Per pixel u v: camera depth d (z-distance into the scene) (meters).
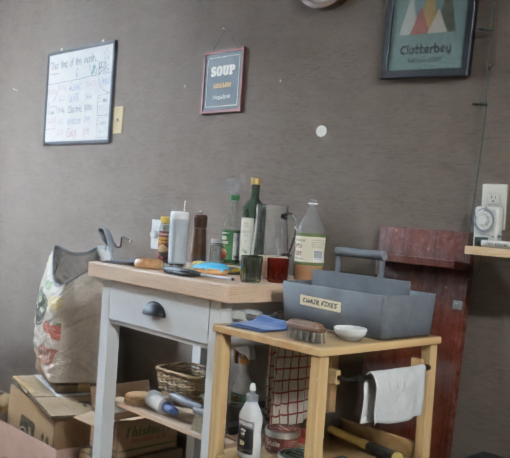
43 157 3.745
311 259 2.203
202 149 2.870
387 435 1.955
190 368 2.595
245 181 2.693
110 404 2.398
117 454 2.595
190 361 2.880
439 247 2.086
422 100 2.172
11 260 3.954
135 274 2.237
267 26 2.638
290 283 1.936
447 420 2.006
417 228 2.148
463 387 2.049
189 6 2.954
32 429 2.875
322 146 2.439
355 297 1.790
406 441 1.912
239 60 2.724
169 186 3.009
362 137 2.323
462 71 2.050
